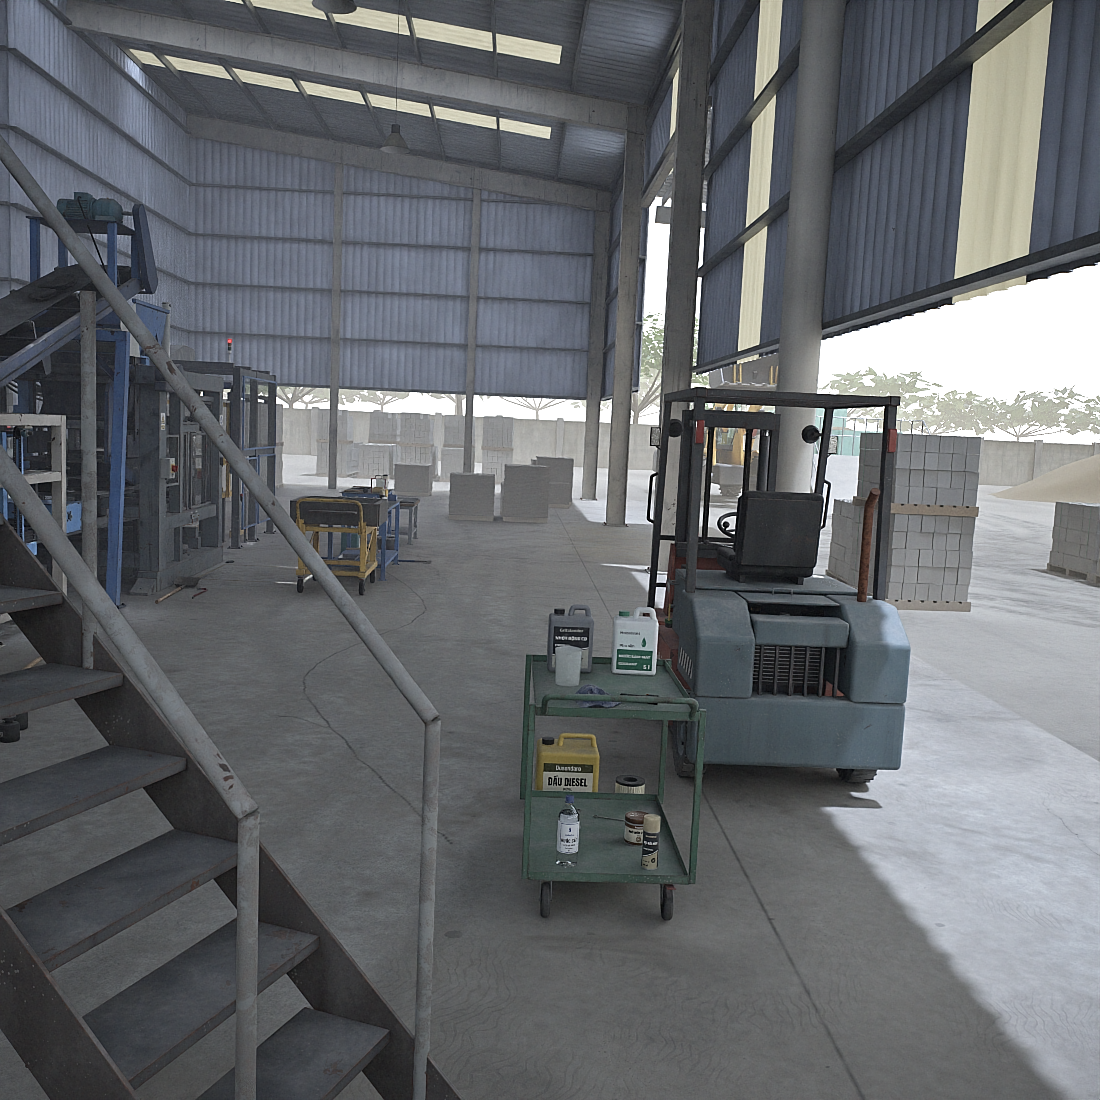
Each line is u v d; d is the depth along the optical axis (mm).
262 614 9953
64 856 4399
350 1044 2500
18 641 8353
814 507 5793
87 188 20949
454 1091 2525
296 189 27266
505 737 6366
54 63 19246
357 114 24797
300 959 2542
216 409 12965
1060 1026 3443
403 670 2469
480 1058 3126
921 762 6243
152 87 24377
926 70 6416
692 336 13808
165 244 25687
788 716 5320
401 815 5028
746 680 5291
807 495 5798
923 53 6475
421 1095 2548
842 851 4832
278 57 19833
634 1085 3030
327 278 27687
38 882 4148
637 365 20838
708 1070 3118
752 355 10715
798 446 7890
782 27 10092
